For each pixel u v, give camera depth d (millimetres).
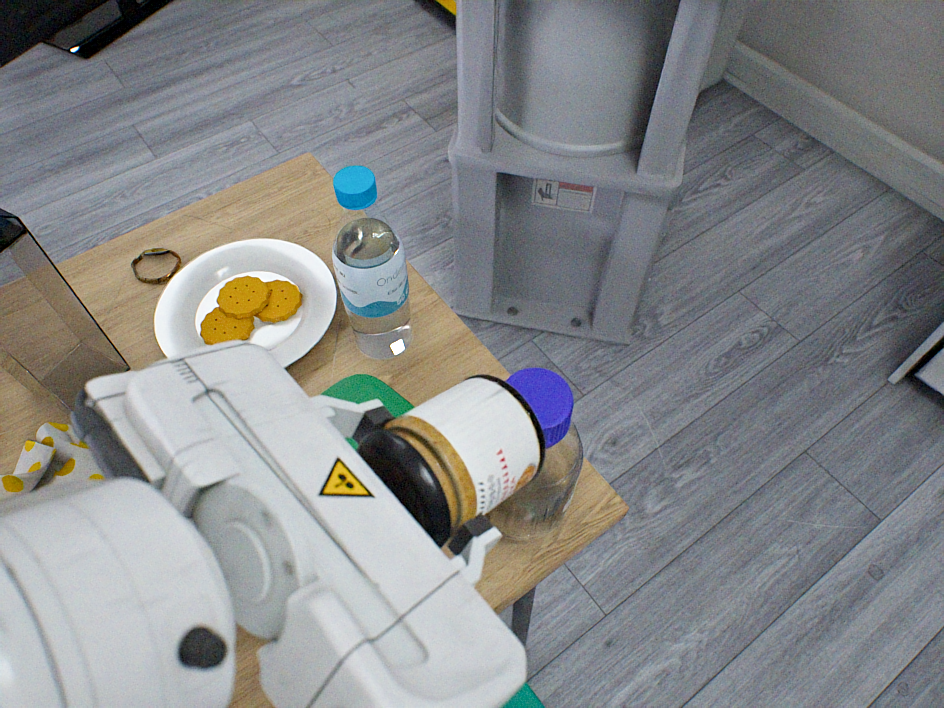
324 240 783
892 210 1838
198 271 736
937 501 1380
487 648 253
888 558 1317
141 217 1836
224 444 272
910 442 1454
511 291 1645
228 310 700
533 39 1088
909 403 1507
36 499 214
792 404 1507
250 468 269
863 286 1692
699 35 975
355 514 273
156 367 283
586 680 1200
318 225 796
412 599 255
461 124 1199
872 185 1893
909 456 1436
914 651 1224
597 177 1205
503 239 1501
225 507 256
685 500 1384
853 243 1772
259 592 247
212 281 737
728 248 1765
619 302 1493
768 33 2006
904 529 1348
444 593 264
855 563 1312
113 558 185
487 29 1040
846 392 1523
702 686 1193
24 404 664
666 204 1238
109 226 1818
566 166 1216
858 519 1360
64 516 192
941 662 1213
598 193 1333
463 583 273
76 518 192
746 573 1302
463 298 1606
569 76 1107
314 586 237
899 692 1187
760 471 1418
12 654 159
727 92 2128
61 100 2120
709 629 1246
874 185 1893
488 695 235
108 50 2268
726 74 2145
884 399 1513
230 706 517
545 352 1587
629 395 1522
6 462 630
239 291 713
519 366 1566
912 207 1844
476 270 1511
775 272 1719
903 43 1717
